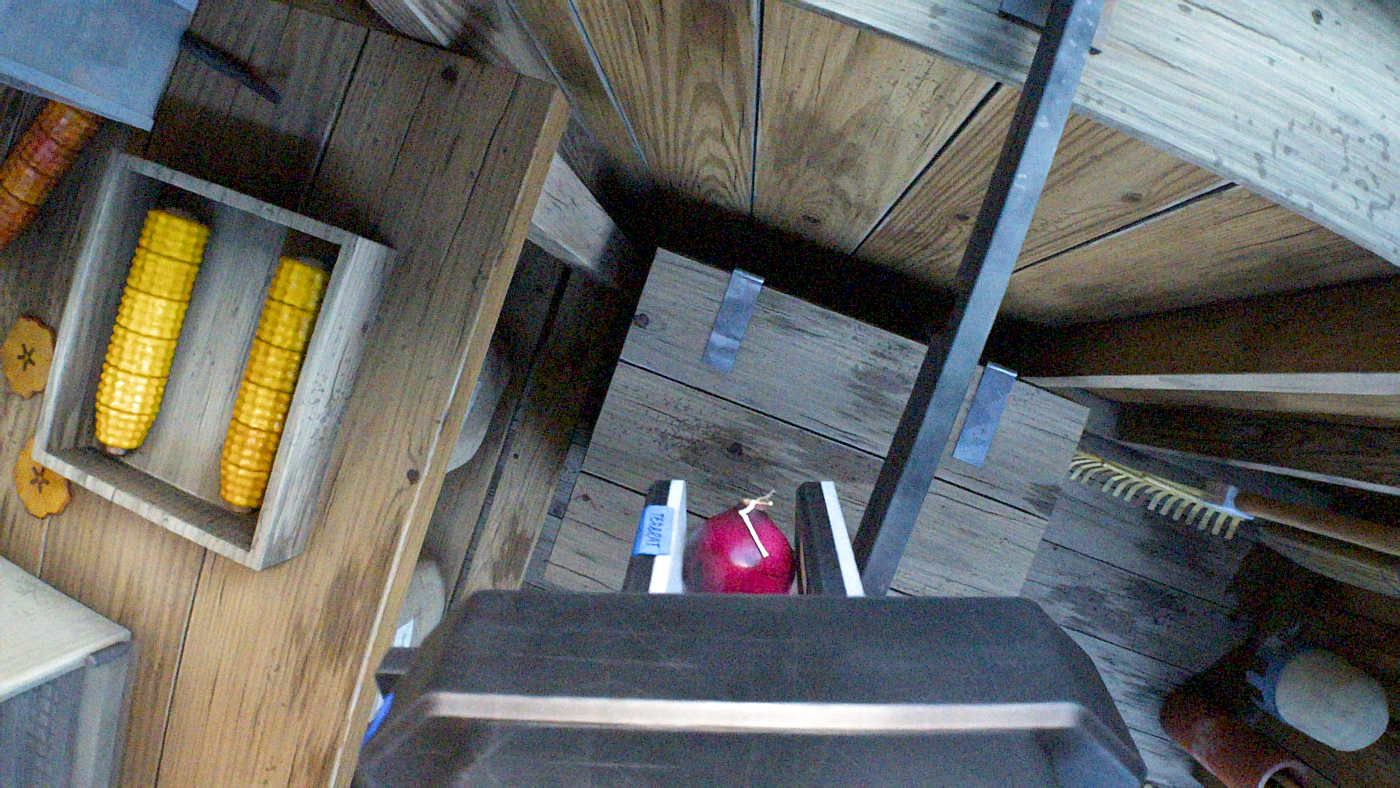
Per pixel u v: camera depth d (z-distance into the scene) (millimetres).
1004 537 799
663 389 810
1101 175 434
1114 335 733
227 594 472
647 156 802
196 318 457
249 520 461
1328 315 432
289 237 451
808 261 1054
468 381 478
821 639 106
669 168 820
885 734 93
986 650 103
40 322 469
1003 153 187
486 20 483
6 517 480
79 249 467
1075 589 1308
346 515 465
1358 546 880
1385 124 190
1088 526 1302
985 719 93
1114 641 1309
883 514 179
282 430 429
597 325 1104
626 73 570
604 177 907
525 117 447
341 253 405
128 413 430
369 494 463
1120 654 1310
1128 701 1313
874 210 692
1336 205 192
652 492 171
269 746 476
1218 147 194
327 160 454
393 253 449
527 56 568
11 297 472
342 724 472
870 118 487
